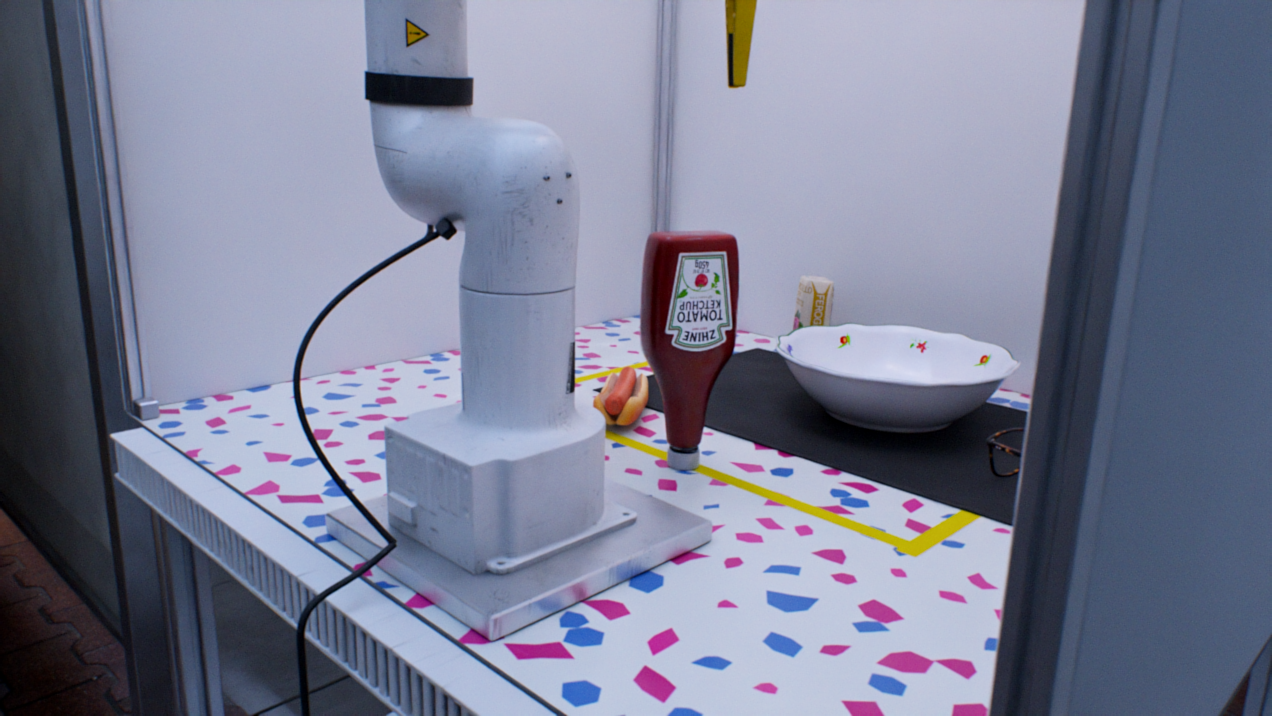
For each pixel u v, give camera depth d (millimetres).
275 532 701
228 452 850
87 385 1489
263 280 1026
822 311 1202
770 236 1311
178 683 1020
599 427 660
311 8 1005
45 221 1485
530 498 610
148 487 843
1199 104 271
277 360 1055
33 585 2014
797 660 548
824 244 1251
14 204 1599
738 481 812
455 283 1206
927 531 723
